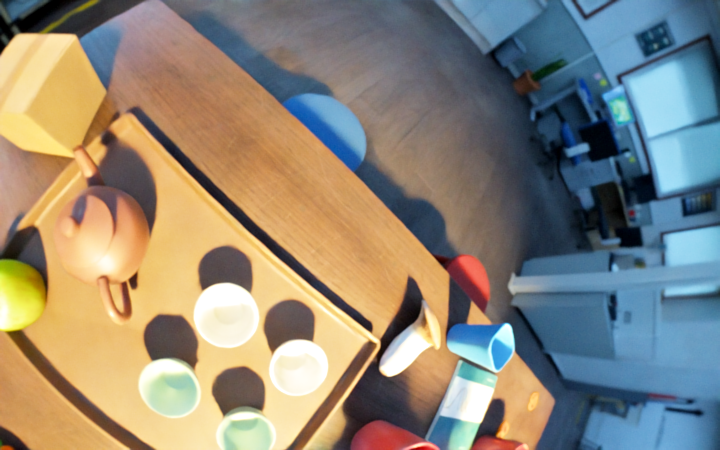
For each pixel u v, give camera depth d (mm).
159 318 218
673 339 903
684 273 627
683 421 1325
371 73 1394
